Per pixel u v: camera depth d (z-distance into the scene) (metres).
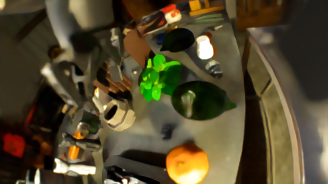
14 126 0.657
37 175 0.125
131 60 0.416
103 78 0.221
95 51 0.099
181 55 0.281
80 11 0.056
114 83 0.247
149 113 0.228
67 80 0.074
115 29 0.142
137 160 0.164
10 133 0.570
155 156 0.169
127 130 0.231
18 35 0.931
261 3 0.832
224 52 0.216
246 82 0.982
